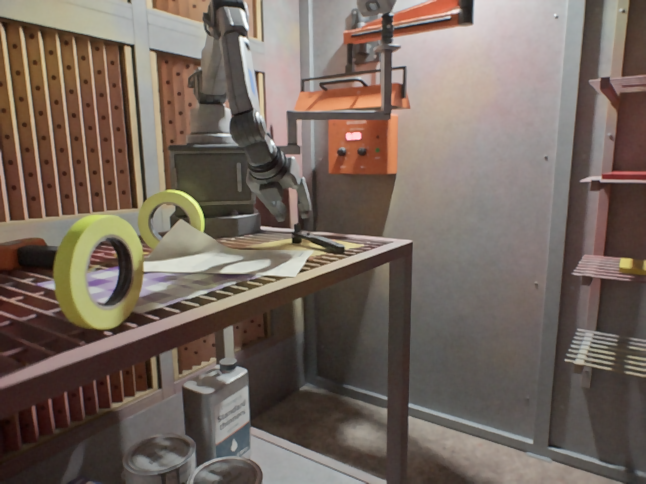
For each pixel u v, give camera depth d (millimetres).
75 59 1242
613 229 1460
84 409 1378
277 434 1837
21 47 1131
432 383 1893
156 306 597
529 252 1608
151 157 1434
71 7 1201
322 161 2018
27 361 488
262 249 972
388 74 1250
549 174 1536
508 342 1697
